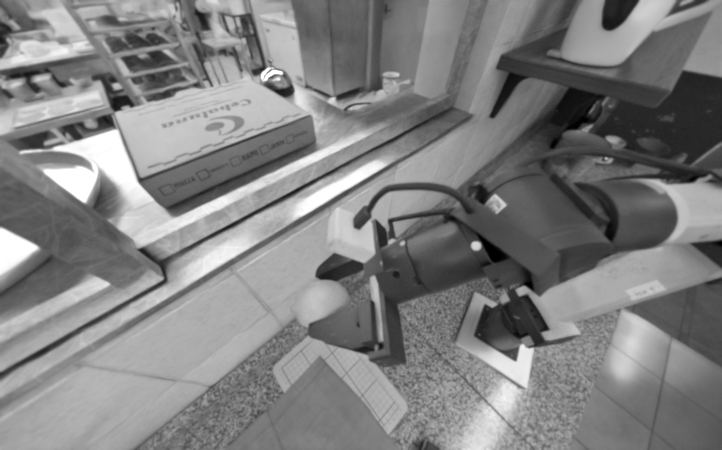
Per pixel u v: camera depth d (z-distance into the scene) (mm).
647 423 1071
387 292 200
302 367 487
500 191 169
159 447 371
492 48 391
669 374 1194
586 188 167
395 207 506
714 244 185
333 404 444
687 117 862
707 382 1168
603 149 207
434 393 456
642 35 326
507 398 449
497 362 479
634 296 293
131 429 328
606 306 317
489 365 480
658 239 157
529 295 409
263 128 339
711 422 1067
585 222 138
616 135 1029
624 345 1287
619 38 330
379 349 182
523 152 1002
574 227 136
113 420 292
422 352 504
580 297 342
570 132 857
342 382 467
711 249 216
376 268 197
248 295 331
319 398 450
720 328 1334
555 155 207
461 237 171
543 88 768
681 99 852
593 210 140
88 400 247
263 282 337
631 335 1320
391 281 197
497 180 175
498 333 463
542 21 460
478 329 518
